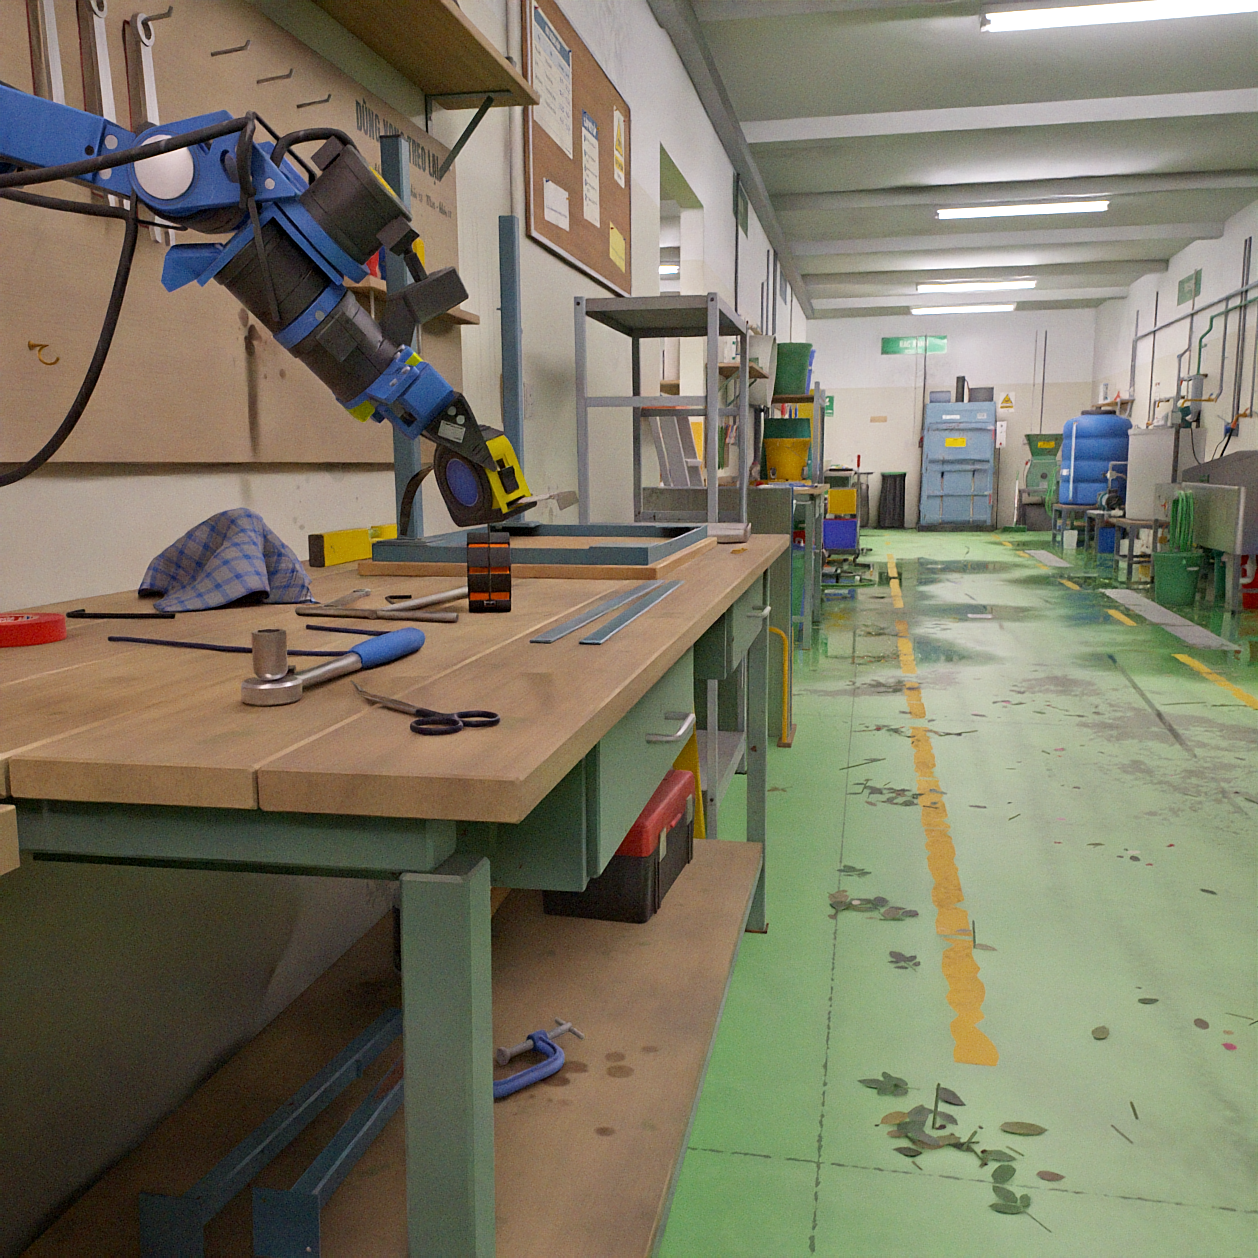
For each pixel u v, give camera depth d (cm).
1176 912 273.6
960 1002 228.2
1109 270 1274.0
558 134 331.8
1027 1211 166.0
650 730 112.1
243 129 72.5
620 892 212.3
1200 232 1065.8
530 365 314.9
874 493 1764.0
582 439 306.3
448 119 252.7
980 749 424.0
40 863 134.1
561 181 336.1
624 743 100.2
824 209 927.2
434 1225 67.9
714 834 318.9
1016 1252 157.6
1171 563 826.0
